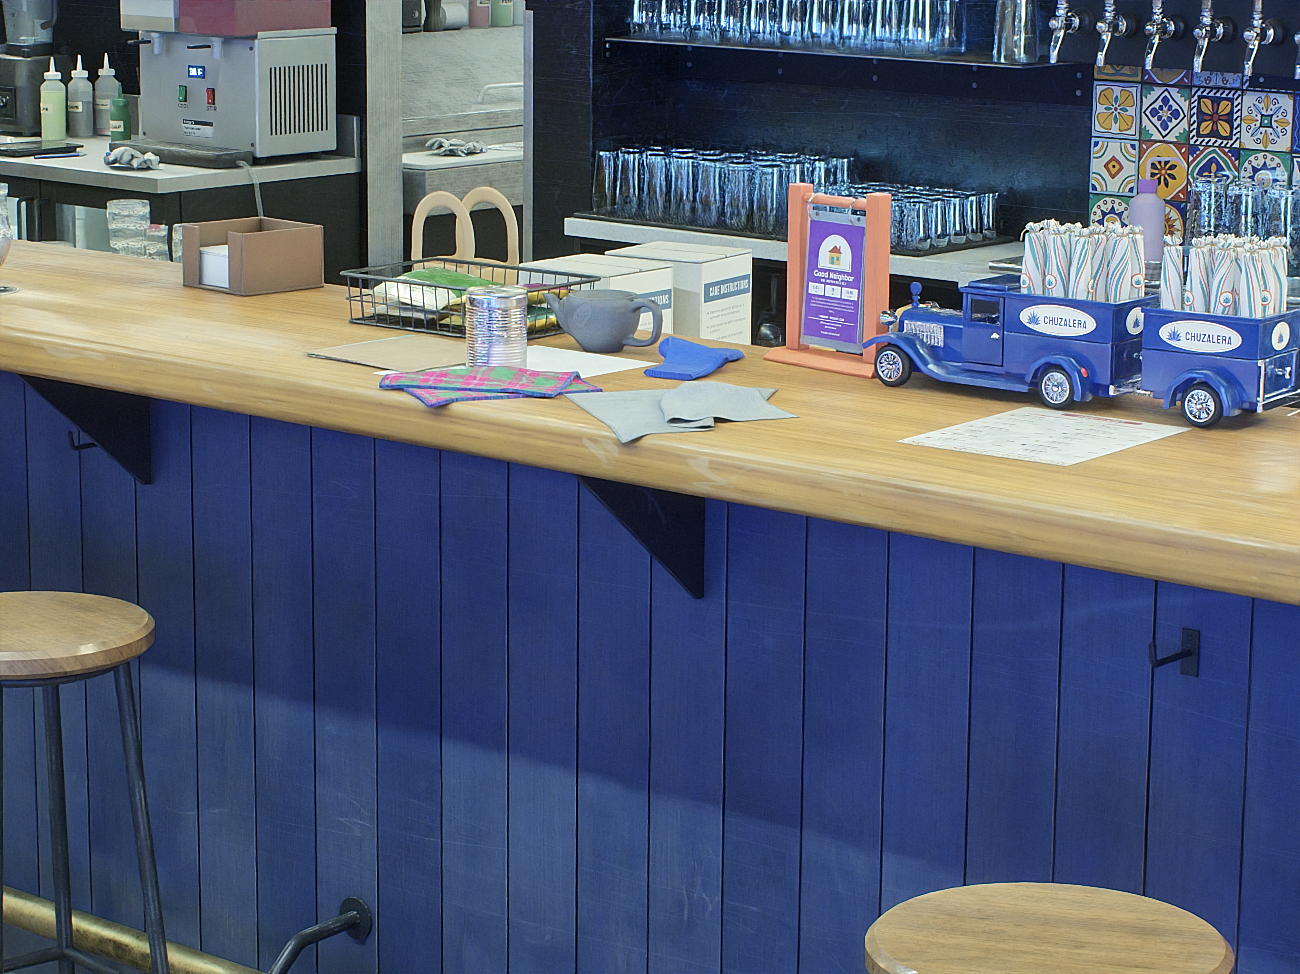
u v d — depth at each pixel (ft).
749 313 15.748
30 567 16.125
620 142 22.989
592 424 12.307
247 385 13.461
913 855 12.788
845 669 12.874
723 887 13.474
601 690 13.739
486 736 14.220
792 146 22.746
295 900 15.188
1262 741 11.687
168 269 16.284
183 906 15.720
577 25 22.683
